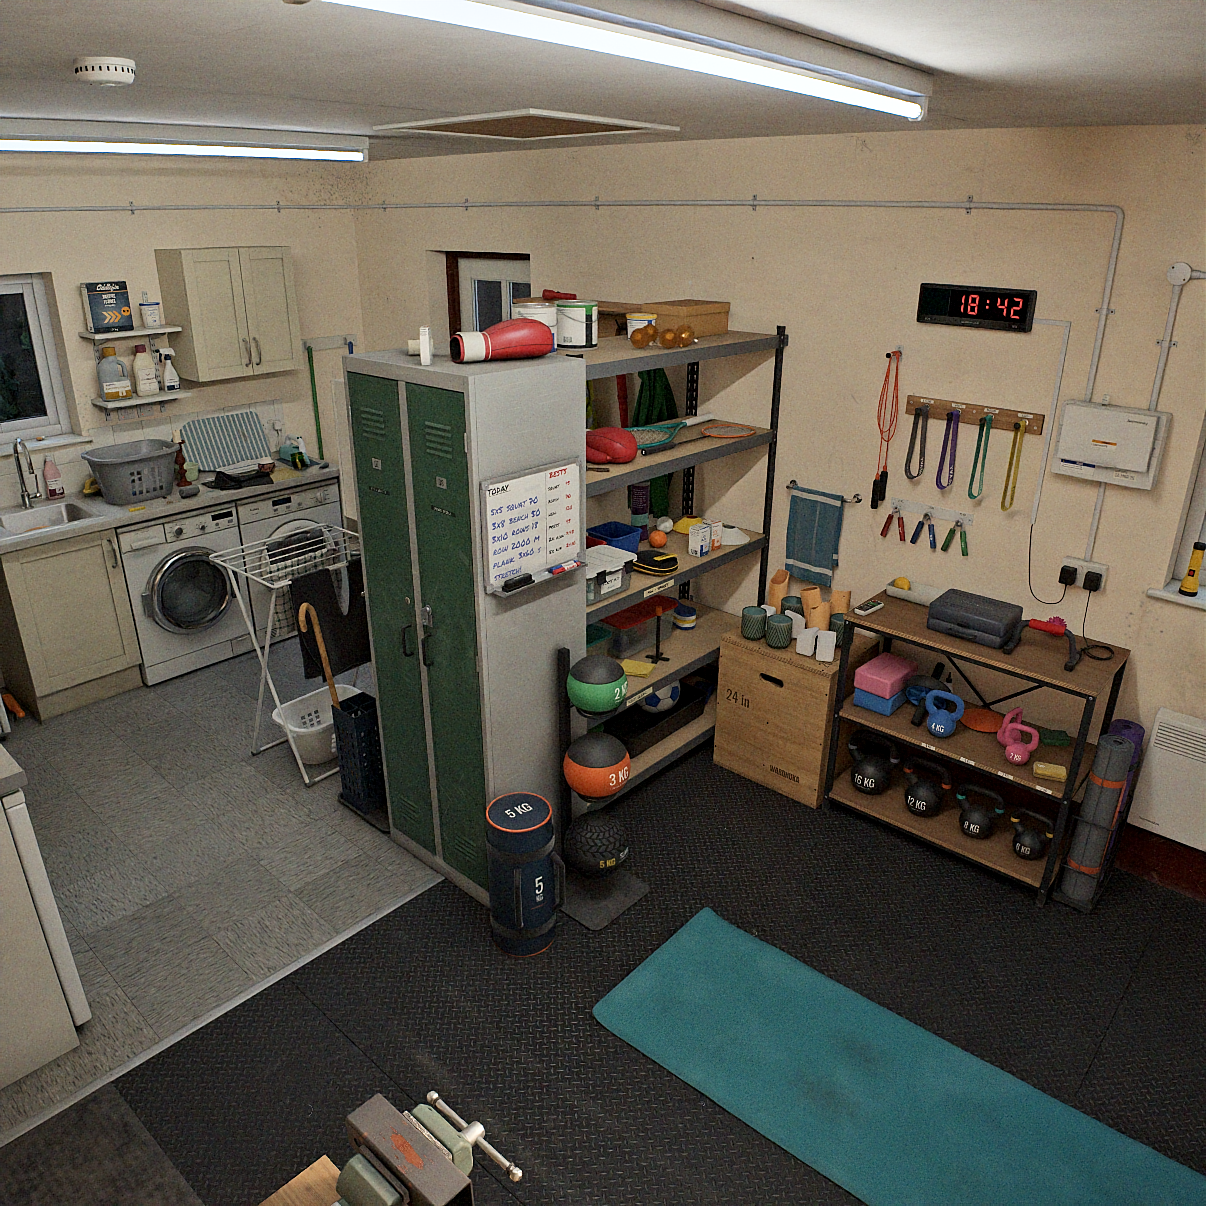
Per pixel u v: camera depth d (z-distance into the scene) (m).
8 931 2.310
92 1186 2.145
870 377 3.466
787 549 3.853
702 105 2.546
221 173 4.669
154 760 3.932
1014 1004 2.727
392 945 2.948
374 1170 1.185
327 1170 1.307
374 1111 1.255
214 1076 2.466
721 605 4.281
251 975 2.813
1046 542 3.197
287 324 4.861
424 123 2.949
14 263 4.076
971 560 3.403
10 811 2.265
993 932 3.015
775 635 3.593
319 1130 2.323
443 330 5.196
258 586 4.846
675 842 3.462
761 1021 2.668
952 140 3.017
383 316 5.382
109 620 4.292
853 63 1.667
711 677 4.410
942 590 3.441
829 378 3.582
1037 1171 2.215
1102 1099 2.410
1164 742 3.019
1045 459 3.108
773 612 3.738
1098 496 3.015
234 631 4.807
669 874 3.291
